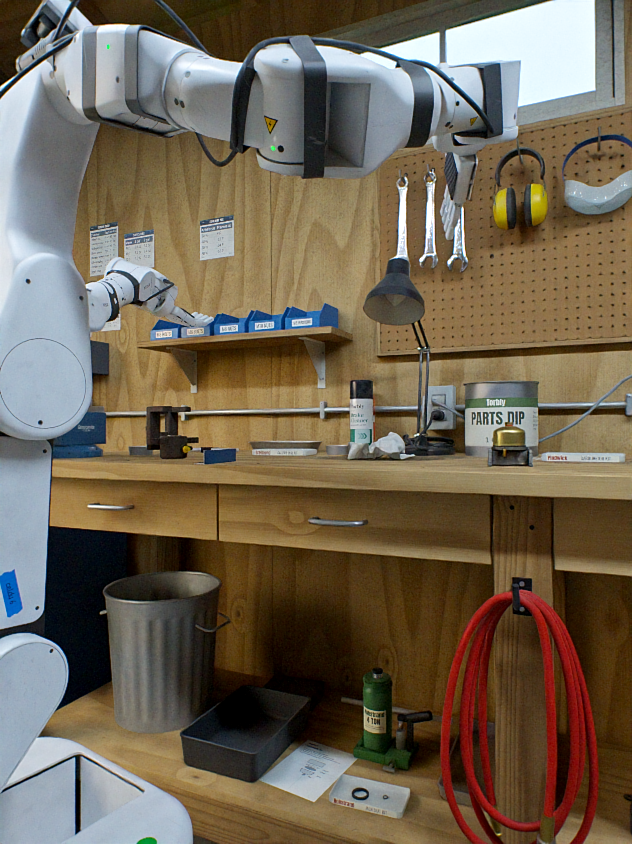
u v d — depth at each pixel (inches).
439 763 51.89
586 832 34.76
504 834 37.49
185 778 49.90
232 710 59.34
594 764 34.67
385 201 65.26
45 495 34.65
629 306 55.35
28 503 33.84
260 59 25.68
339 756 53.06
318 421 69.41
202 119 28.13
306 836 44.83
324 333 62.36
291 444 64.04
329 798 46.59
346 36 69.06
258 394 72.77
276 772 50.66
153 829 34.36
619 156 55.80
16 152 33.65
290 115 26.63
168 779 50.19
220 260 75.21
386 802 46.37
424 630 64.04
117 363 82.05
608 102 57.07
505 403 52.41
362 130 27.06
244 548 73.41
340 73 25.38
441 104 28.55
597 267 56.49
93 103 29.90
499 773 37.64
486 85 29.51
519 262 59.42
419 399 60.36
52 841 41.19
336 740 55.79
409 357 64.97
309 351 66.14
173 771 50.92
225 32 75.18
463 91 28.13
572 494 34.21
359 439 63.03
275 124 27.05
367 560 66.78
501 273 60.12
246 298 73.59
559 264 57.88
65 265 33.58
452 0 63.36
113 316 52.48
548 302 58.27
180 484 48.04
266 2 72.76
